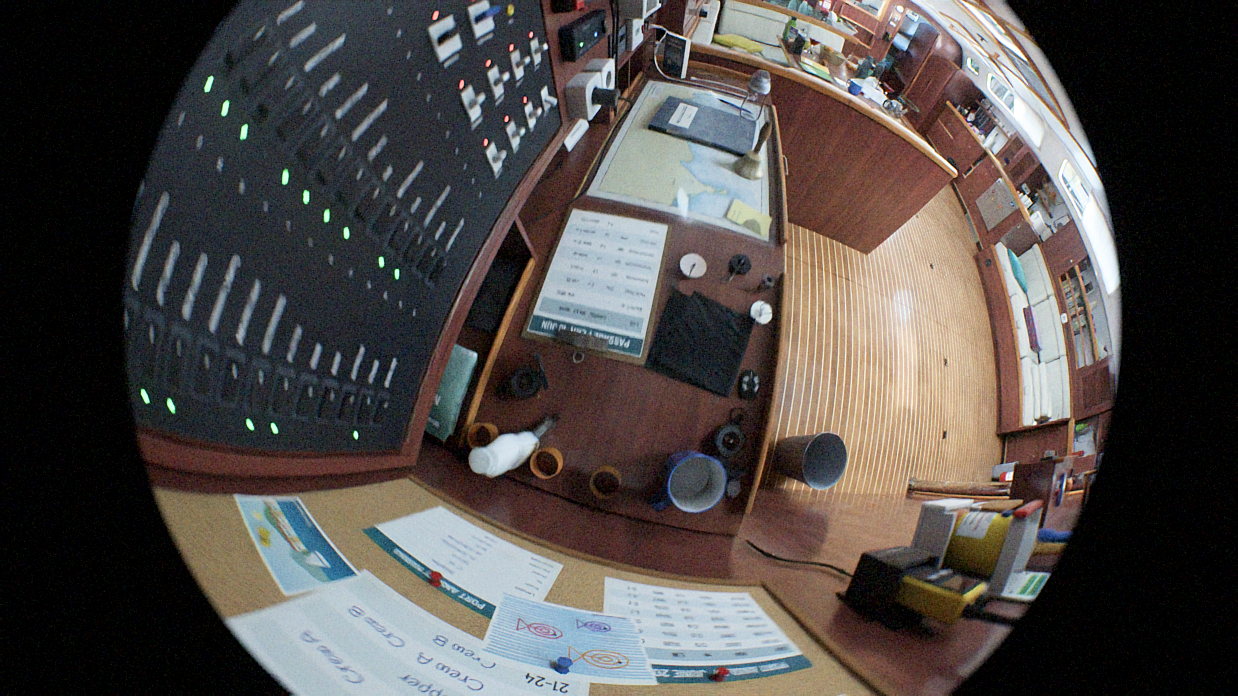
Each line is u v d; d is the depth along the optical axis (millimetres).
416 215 229
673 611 158
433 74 168
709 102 781
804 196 1351
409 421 282
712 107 741
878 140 832
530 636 99
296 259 117
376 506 161
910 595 93
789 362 1290
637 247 566
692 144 692
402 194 202
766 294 537
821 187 1243
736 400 470
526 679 63
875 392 1218
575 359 496
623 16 421
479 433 450
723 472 350
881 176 985
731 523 397
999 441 952
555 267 551
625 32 533
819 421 1185
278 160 77
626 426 458
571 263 554
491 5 170
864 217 1269
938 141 2087
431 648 59
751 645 108
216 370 56
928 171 785
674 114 718
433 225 257
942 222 1721
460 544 175
